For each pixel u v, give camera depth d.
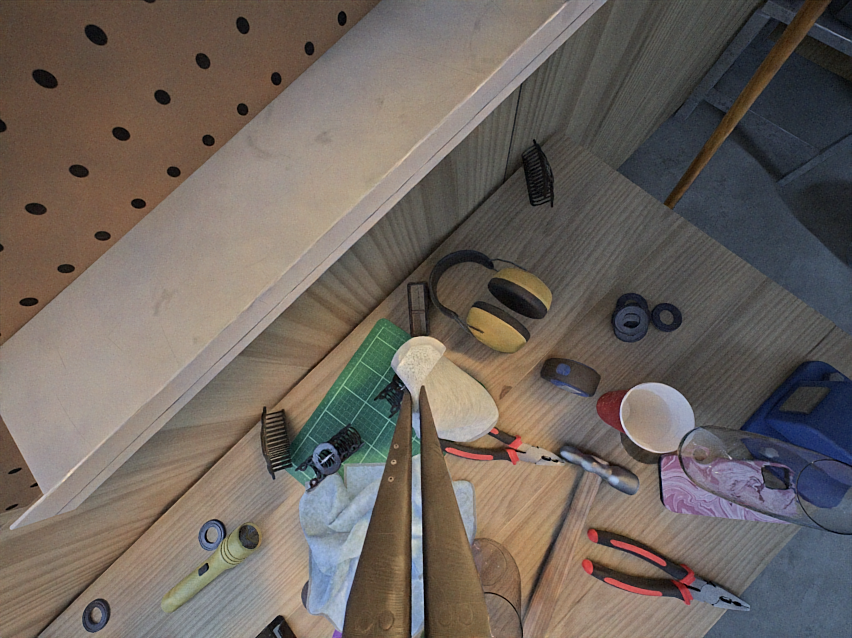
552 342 0.489
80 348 0.160
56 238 0.151
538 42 0.152
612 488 0.443
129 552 0.508
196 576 0.457
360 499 0.453
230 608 0.474
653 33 0.581
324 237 0.140
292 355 0.460
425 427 0.164
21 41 0.107
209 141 0.167
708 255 0.485
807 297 1.275
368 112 0.165
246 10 0.141
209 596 0.481
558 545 0.421
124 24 0.120
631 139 1.192
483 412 0.382
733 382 0.449
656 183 1.437
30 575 0.382
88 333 0.161
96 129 0.134
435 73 0.165
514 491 0.457
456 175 0.430
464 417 0.323
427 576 0.105
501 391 0.485
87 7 0.111
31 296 0.160
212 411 0.411
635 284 0.490
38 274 0.156
